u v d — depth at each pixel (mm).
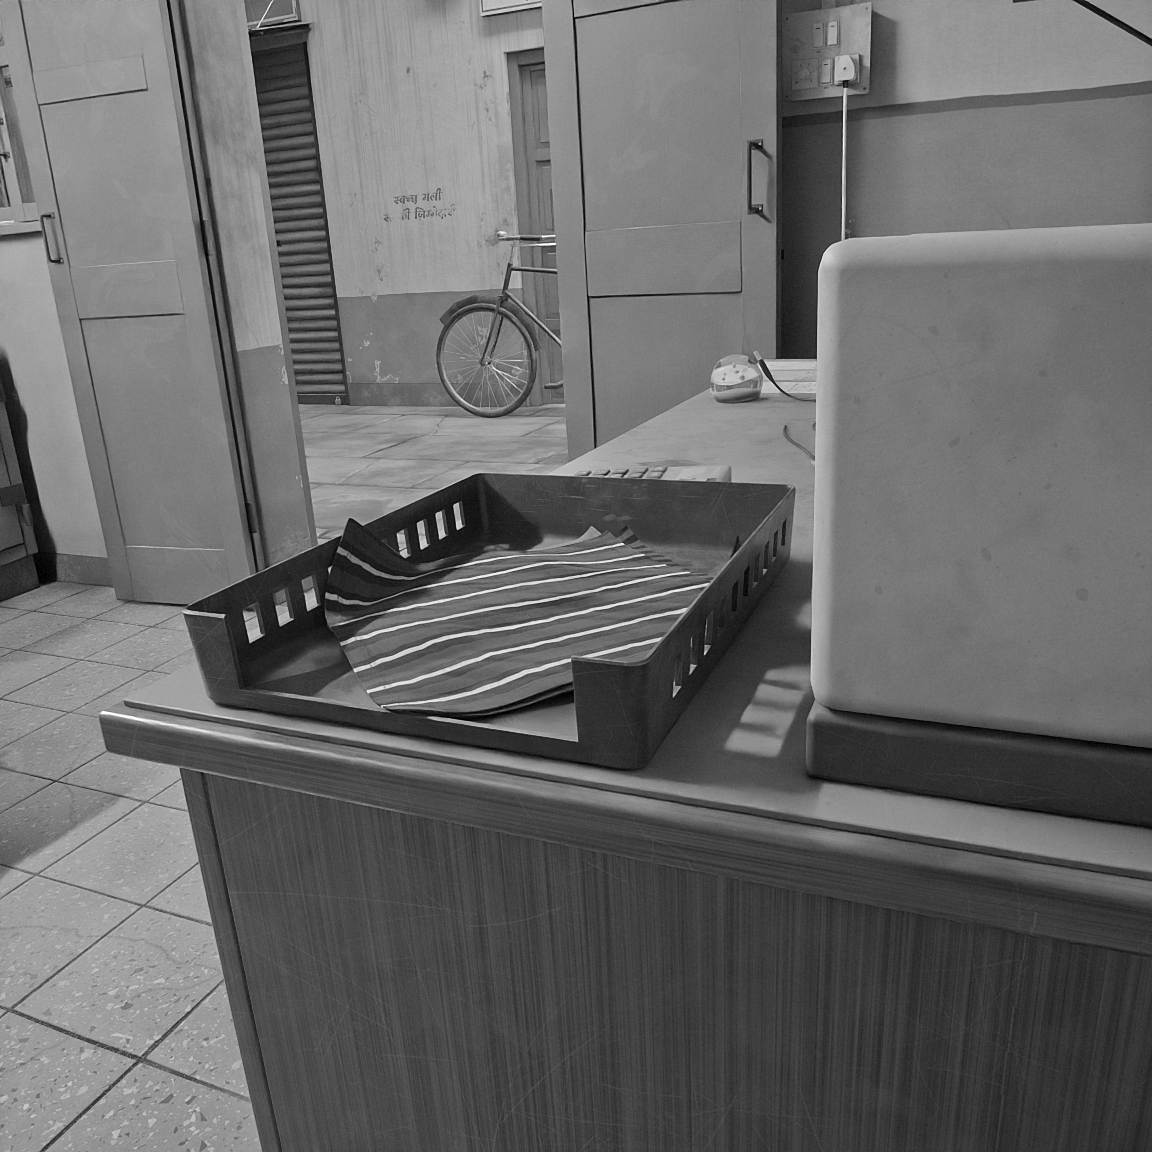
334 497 4279
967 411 319
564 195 2143
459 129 6018
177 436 2789
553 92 2084
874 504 340
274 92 6513
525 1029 459
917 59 1866
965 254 306
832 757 376
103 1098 1204
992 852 336
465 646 501
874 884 347
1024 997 354
